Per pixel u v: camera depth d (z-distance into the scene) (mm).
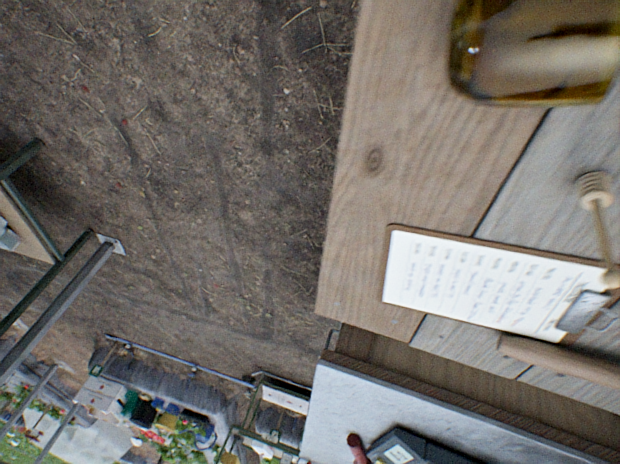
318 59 1210
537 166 358
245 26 1208
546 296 467
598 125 319
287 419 3627
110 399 3792
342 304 627
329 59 1199
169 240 2256
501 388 724
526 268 445
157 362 3857
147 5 1263
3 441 18033
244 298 2485
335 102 1295
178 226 2122
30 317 4231
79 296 3358
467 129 353
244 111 1437
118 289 3006
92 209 2270
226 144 1581
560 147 340
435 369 739
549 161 352
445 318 568
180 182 1848
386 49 325
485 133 350
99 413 4135
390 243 485
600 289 434
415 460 766
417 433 786
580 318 467
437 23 301
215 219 1973
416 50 319
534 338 532
